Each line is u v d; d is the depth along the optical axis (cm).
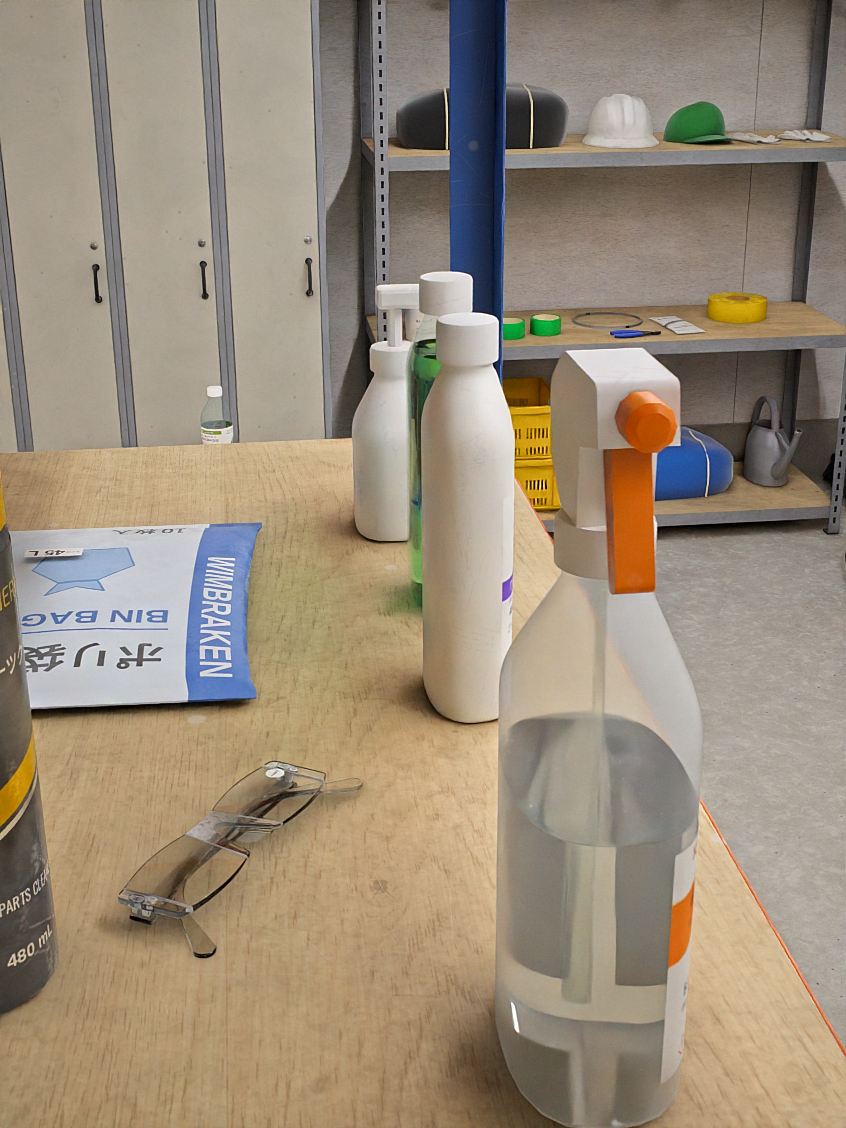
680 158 451.9
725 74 498.7
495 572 76.9
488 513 75.5
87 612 89.3
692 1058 55.6
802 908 305.5
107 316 441.3
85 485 117.3
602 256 516.1
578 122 498.4
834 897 309.0
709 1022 57.4
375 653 88.4
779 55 498.6
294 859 68.1
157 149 425.7
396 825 70.7
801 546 494.8
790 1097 53.6
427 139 453.2
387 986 59.6
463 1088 54.1
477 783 74.3
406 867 67.4
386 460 102.8
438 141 453.2
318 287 446.0
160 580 93.9
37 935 58.3
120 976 60.3
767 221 518.9
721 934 62.6
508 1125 52.4
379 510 104.3
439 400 75.7
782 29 495.6
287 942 62.3
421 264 509.2
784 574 472.3
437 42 483.4
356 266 506.7
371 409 103.3
